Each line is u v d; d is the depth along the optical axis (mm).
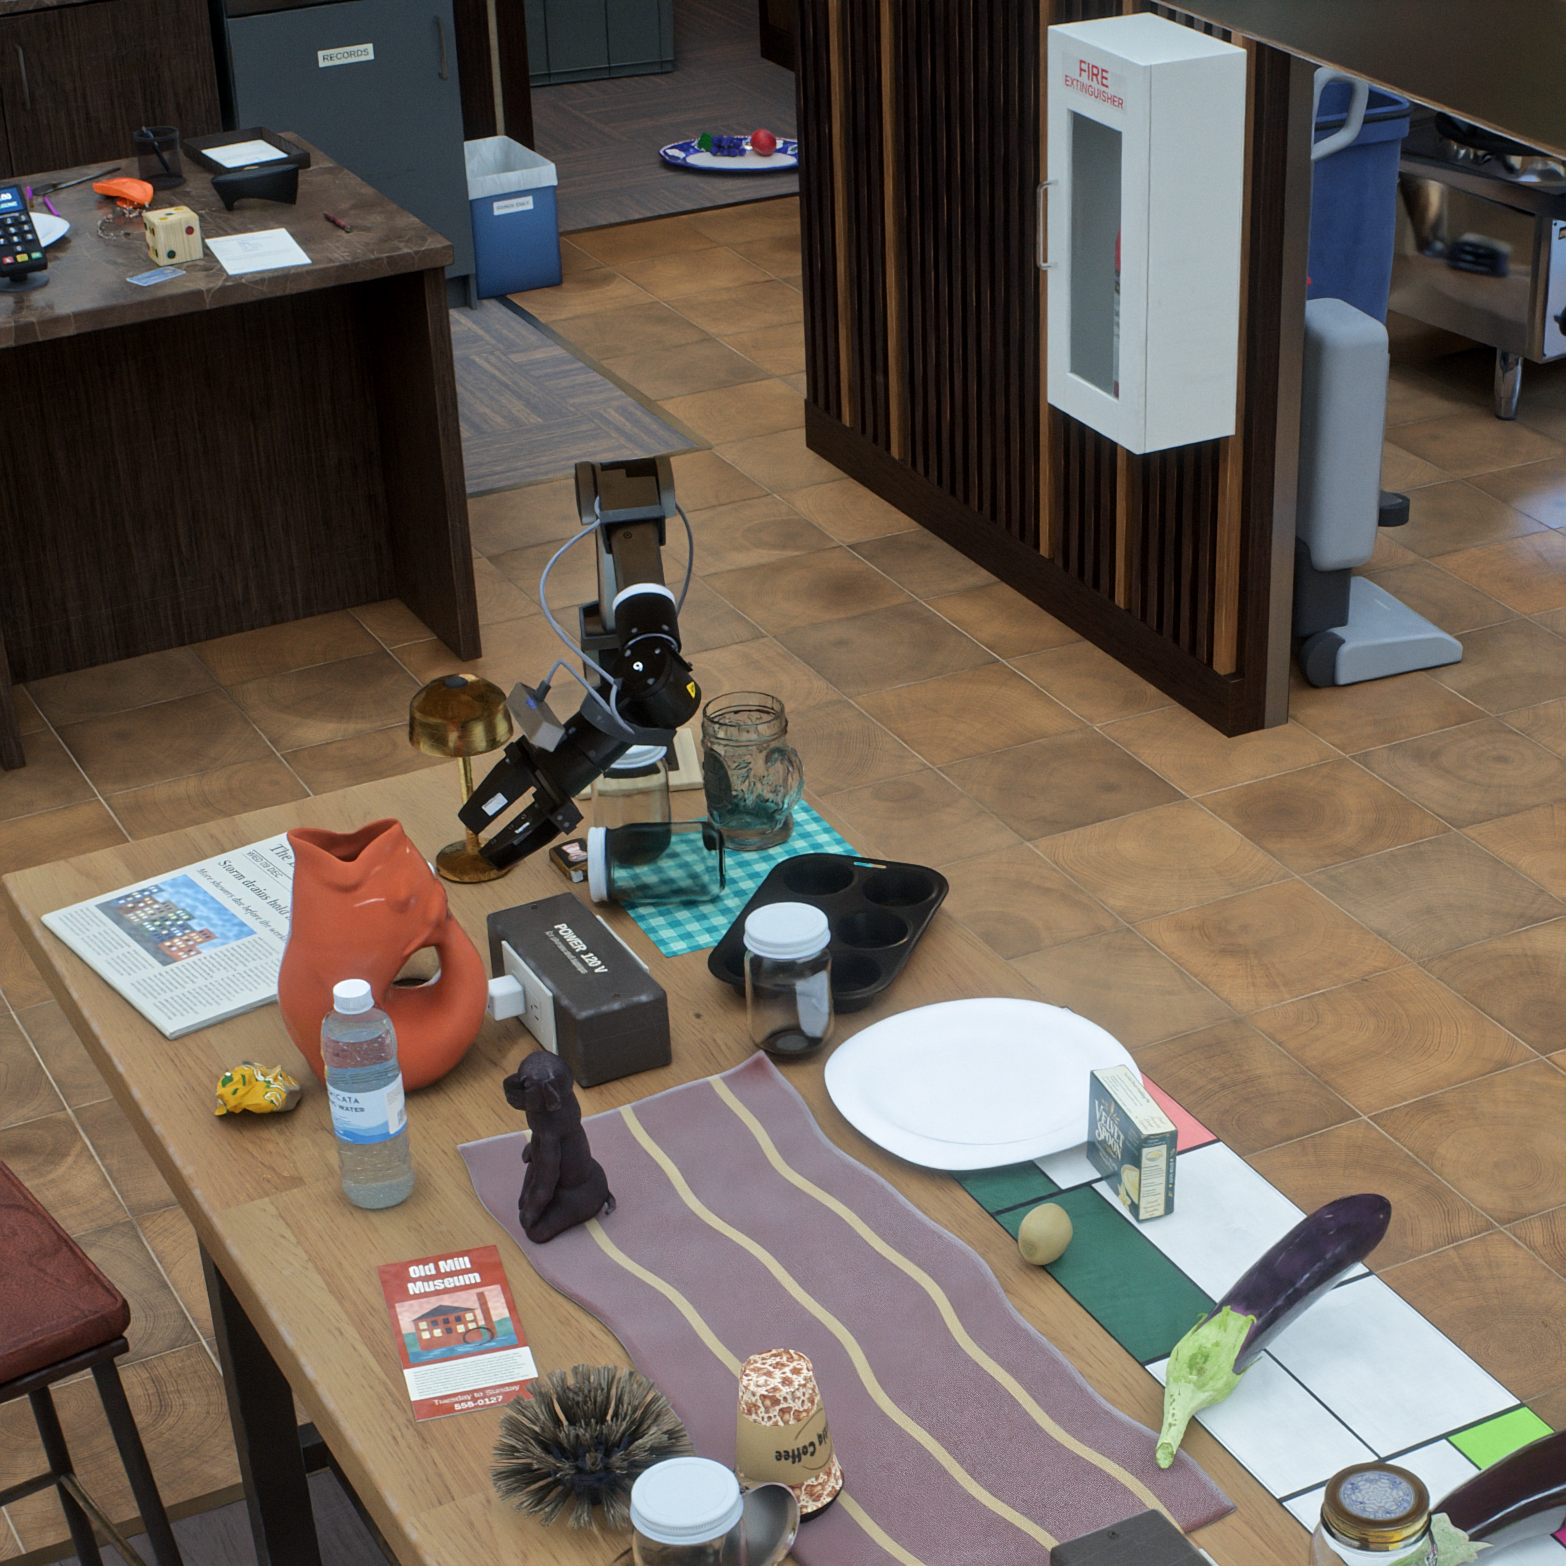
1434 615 5924
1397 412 6847
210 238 5333
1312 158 5218
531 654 5770
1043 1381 2440
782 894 3035
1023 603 5963
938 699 5605
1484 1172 4339
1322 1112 4466
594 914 3067
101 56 6657
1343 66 1379
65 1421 3864
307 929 2686
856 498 6412
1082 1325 2507
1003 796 5286
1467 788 5318
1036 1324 2508
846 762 5393
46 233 5329
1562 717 5554
